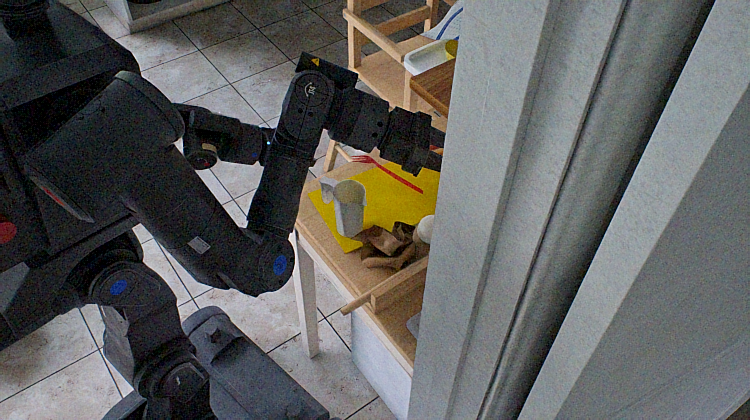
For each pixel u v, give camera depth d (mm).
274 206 901
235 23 3264
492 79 451
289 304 2140
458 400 810
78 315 2098
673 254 428
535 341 653
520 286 565
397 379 1706
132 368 1233
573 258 546
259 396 1720
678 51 398
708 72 319
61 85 709
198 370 1339
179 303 2136
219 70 2998
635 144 459
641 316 500
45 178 616
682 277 479
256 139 1298
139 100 660
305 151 913
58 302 977
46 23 767
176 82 2932
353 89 951
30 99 688
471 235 573
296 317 2107
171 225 734
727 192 393
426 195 1456
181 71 2988
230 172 2550
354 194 1350
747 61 298
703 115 330
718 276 549
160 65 3016
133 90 662
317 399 1918
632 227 410
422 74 947
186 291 2168
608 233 434
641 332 536
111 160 643
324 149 2649
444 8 3393
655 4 351
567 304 703
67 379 1947
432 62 1798
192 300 2145
